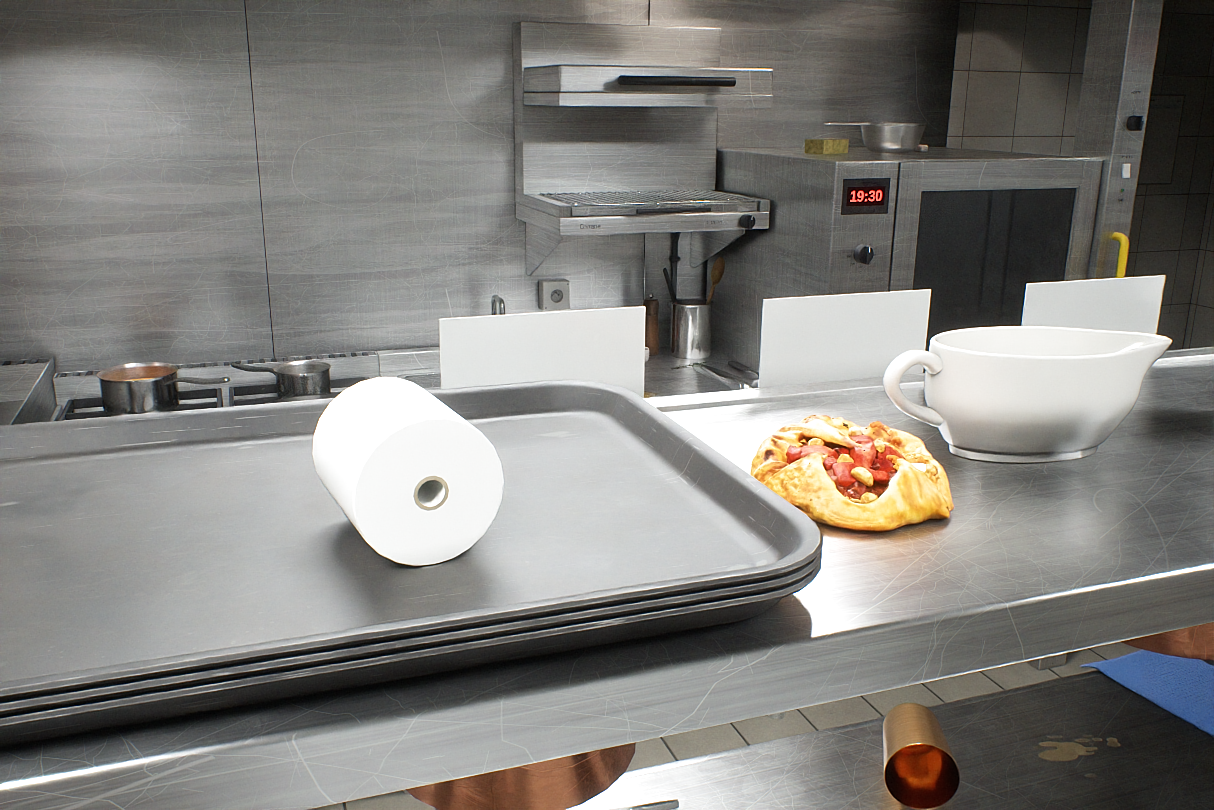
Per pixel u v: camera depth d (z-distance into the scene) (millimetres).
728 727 2817
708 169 3014
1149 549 547
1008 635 493
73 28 2463
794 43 3090
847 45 3149
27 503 556
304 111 2685
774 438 632
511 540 516
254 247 2733
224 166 2656
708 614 450
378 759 397
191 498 566
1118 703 1312
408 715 397
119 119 2547
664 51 2876
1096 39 2697
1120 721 1274
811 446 620
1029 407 645
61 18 2449
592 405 724
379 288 2872
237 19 2575
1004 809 1113
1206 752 1214
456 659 415
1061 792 1141
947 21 3242
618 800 1123
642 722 434
